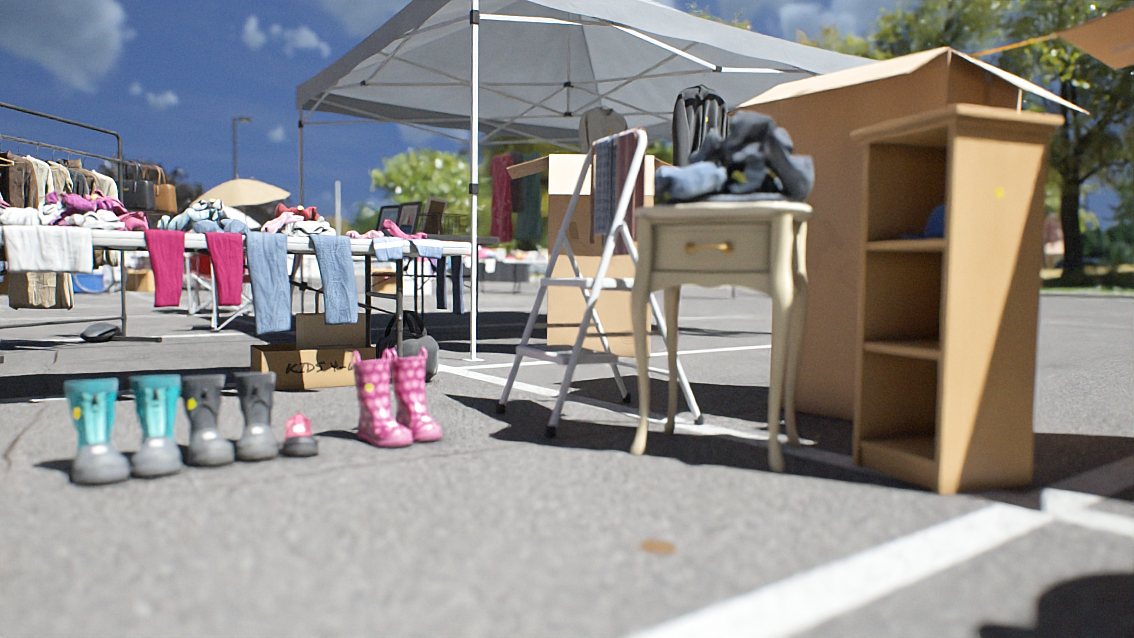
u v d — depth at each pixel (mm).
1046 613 1090
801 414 2652
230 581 1167
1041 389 3333
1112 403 2974
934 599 1133
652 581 1187
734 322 7950
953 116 1625
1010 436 1742
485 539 1366
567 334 4410
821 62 5608
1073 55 29407
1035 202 1724
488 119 7781
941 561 1286
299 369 3073
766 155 1988
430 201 5494
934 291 1976
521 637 999
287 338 5404
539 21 4292
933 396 1998
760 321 8187
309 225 3325
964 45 35871
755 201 1892
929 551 1333
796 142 2670
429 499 1603
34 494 1604
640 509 1552
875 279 1906
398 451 2030
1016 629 1039
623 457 1994
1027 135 1703
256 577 1184
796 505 1592
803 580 1198
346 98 7335
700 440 2212
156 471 1725
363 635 999
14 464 1846
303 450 1936
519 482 1742
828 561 1280
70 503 1545
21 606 1072
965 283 1665
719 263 1905
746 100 7194
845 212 2530
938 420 1681
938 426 1681
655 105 7883
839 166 2541
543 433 2282
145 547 1306
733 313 9900
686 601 1116
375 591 1137
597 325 2757
